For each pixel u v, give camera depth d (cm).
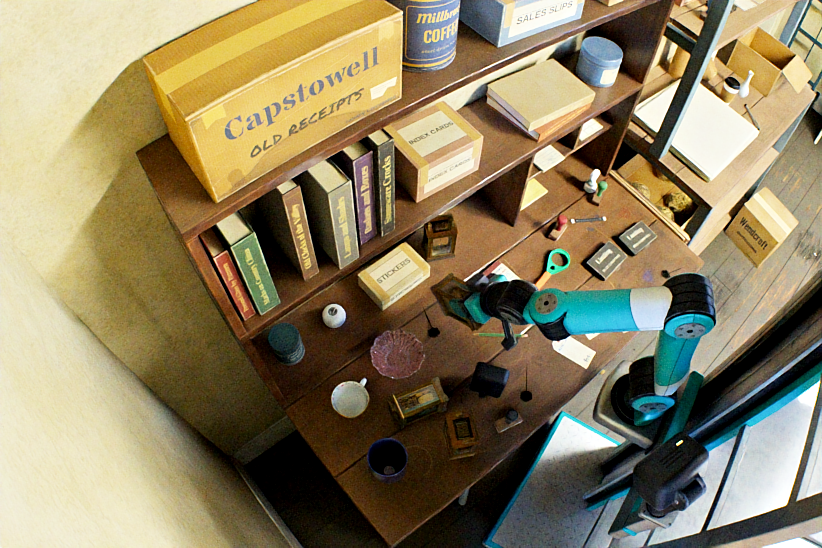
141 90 69.4
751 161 167.8
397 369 135.5
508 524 172.3
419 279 146.2
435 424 128.5
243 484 165.8
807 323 80.4
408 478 121.4
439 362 136.9
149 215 87.1
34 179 64.6
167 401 129.8
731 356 117.3
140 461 73.9
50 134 62.3
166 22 64.5
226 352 134.1
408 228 109.6
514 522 172.7
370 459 108.3
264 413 174.9
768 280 245.6
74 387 63.8
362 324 141.3
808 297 79.8
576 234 159.2
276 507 184.1
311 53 64.2
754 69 186.4
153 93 71.4
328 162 89.2
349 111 76.8
